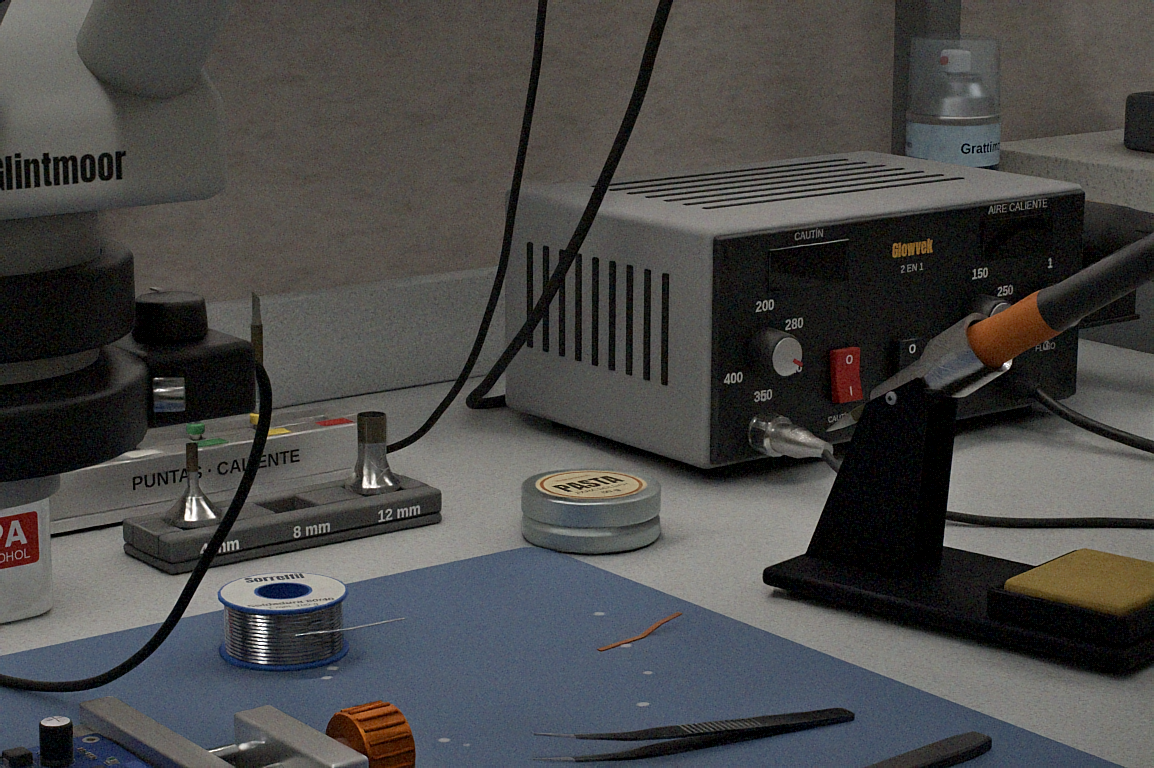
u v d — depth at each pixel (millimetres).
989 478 1263
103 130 666
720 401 1234
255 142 1406
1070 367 1383
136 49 662
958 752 882
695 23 1579
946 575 1064
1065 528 1177
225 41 1384
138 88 672
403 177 1469
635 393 1277
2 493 709
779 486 1247
